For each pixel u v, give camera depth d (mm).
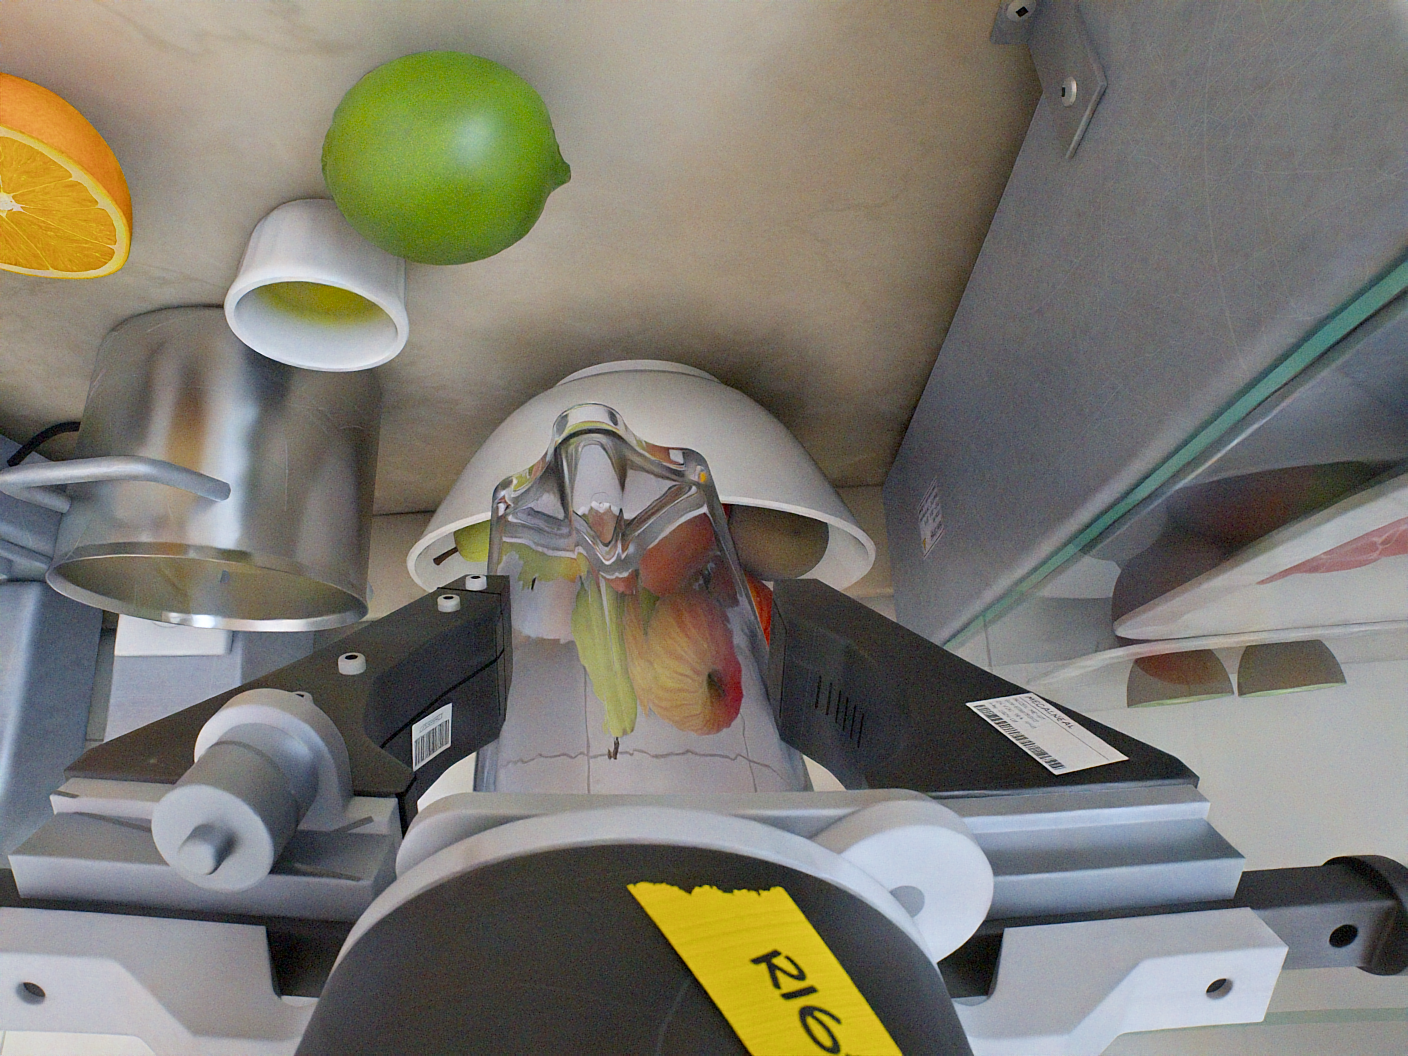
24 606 502
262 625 444
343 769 85
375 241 238
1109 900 80
